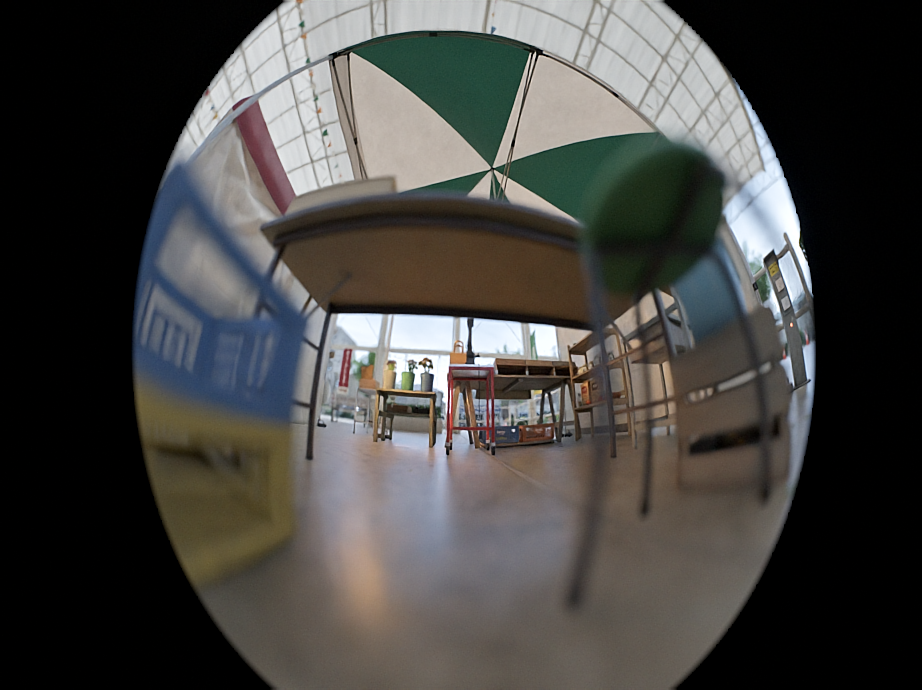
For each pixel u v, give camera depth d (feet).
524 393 9.771
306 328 0.837
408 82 3.135
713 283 0.709
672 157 0.296
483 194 8.226
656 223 0.559
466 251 2.084
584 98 3.016
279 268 4.852
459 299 2.919
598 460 0.533
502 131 5.095
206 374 0.229
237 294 2.975
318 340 7.787
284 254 1.680
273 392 0.606
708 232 0.440
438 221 1.614
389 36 1.506
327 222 1.498
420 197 1.476
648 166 0.376
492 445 5.011
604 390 0.584
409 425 20.107
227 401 0.313
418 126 4.542
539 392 16.398
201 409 0.183
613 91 2.197
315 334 7.538
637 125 2.965
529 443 6.906
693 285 0.914
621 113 2.901
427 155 5.576
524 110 4.056
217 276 2.027
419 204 1.540
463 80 3.209
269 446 0.516
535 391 16.923
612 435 2.806
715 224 0.379
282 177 3.666
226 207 1.739
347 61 1.757
